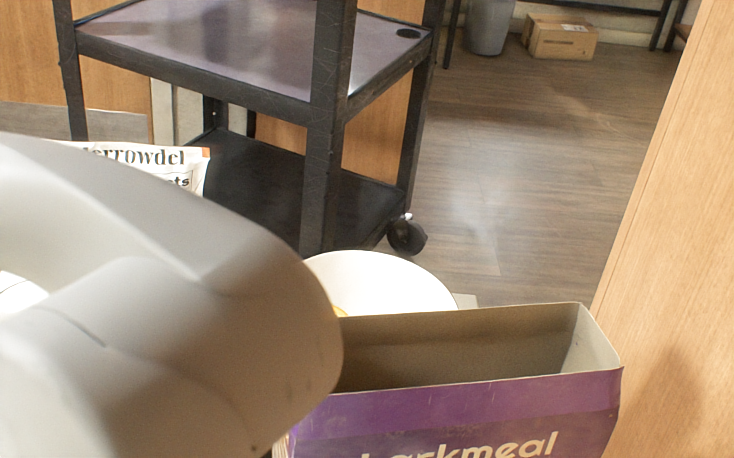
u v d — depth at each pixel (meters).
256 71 1.549
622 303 0.596
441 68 3.408
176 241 0.187
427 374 0.476
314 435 0.385
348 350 0.447
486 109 3.103
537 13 3.879
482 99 3.181
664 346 0.519
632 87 3.486
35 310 0.170
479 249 2.274
